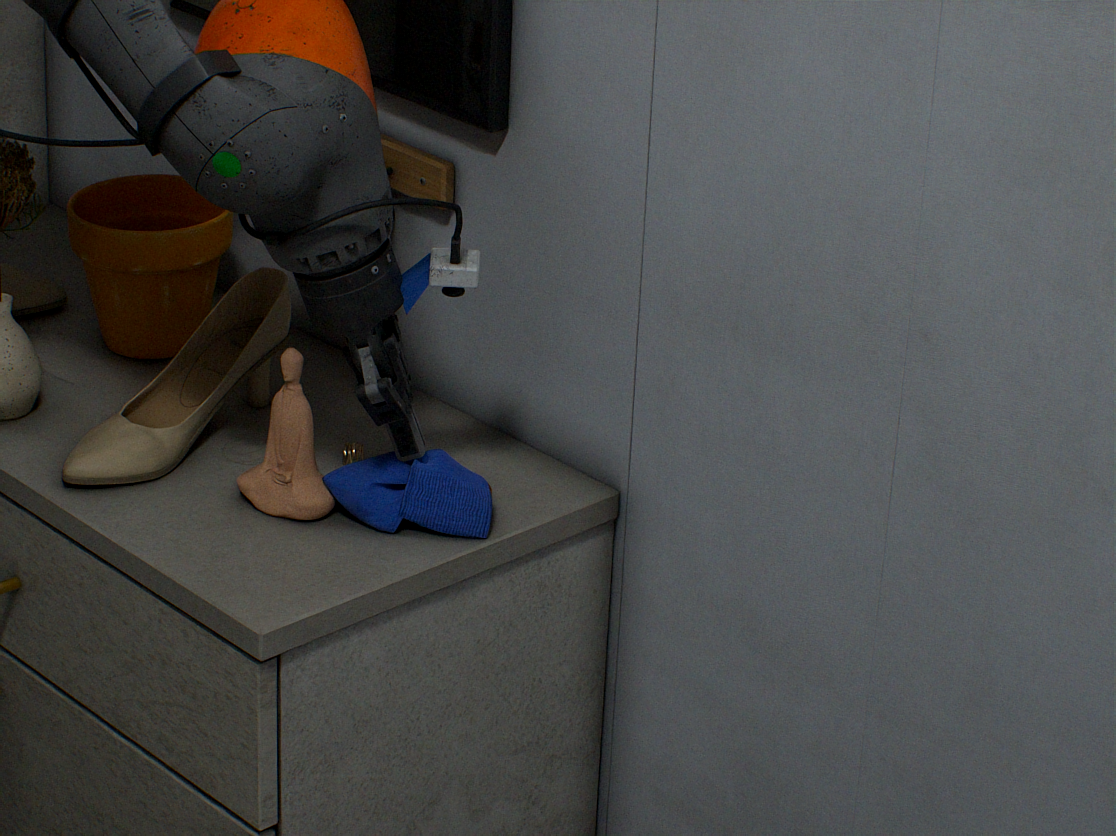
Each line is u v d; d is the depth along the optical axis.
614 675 2.205
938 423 1.867
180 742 2.039
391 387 1.974
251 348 2.179
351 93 1.885
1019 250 1.771
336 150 1.886
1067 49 1.697
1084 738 1.844
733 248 1.970
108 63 1.862
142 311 2.289
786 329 1.952
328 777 2.018
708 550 2.079
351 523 2.065
